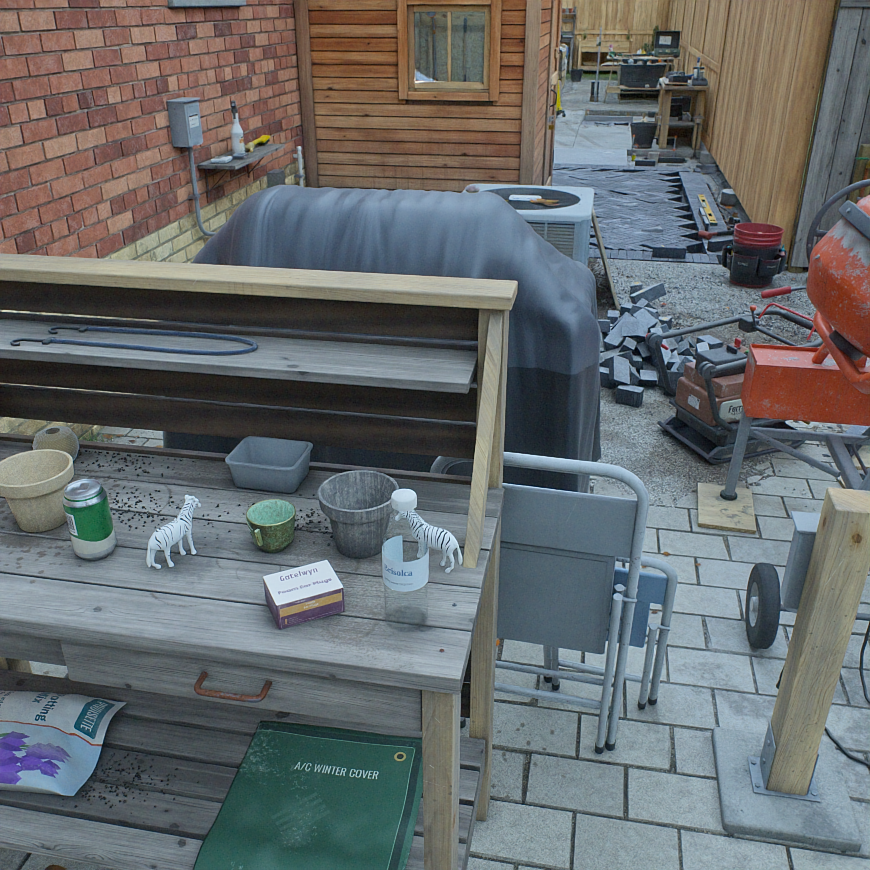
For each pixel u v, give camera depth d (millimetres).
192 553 1386
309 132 6011
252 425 1668
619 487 3353
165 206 4229
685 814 2009
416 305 1491
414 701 1206
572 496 1659
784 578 1907
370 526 1339
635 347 4342
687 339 4714
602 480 3406
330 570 1272
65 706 1868
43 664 2469
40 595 1293
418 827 1666
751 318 3628
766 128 6763
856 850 1918
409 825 1666
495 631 1785
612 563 1776
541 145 6681
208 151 4635
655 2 21136
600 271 6018
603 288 5667
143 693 1990
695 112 10809
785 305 5331
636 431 3785
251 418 1661
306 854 1585
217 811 1700
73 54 3406
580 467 1597
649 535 3056
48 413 1750
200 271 1528
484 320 1438
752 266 5547
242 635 1210
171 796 1732
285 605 1206
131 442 3710
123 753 1831
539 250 2448
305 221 2446
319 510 1506
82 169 3541
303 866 1563
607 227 7148
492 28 5490
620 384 4049
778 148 6220
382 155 6006
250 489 1571
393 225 2400
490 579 1676
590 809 2022
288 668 1183
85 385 1701
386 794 1731
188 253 4509
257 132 5263
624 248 6535
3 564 1365
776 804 1996
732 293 5547
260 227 2461
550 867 1891
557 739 2213
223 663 1245
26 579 1329
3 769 1724
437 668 1150
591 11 21492
